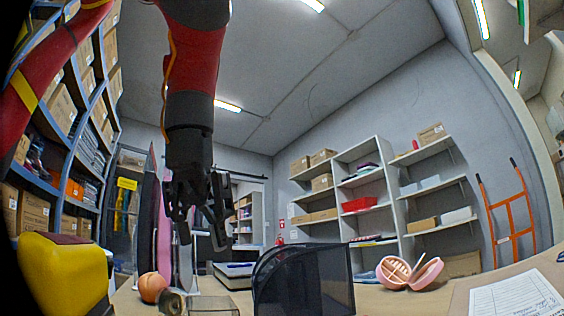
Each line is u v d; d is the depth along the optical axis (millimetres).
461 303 168
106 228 1094
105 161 1303
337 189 2027
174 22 134
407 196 1394
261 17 1373
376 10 1373
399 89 1996
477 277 227
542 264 97
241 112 2600
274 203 3577
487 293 150
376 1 1284
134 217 1576
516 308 67
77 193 588
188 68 203
